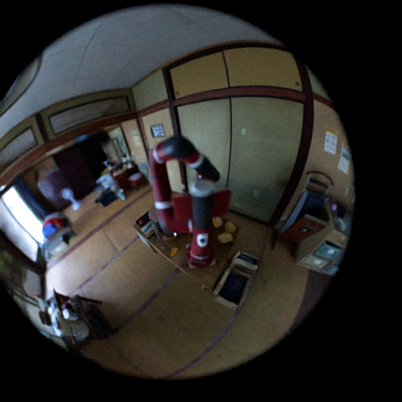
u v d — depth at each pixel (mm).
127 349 449
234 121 1039
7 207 985
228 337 459
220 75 815
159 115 1683
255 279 876
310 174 593
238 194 1533
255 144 1017
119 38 353
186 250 785
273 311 476
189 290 1009
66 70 447
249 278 814
